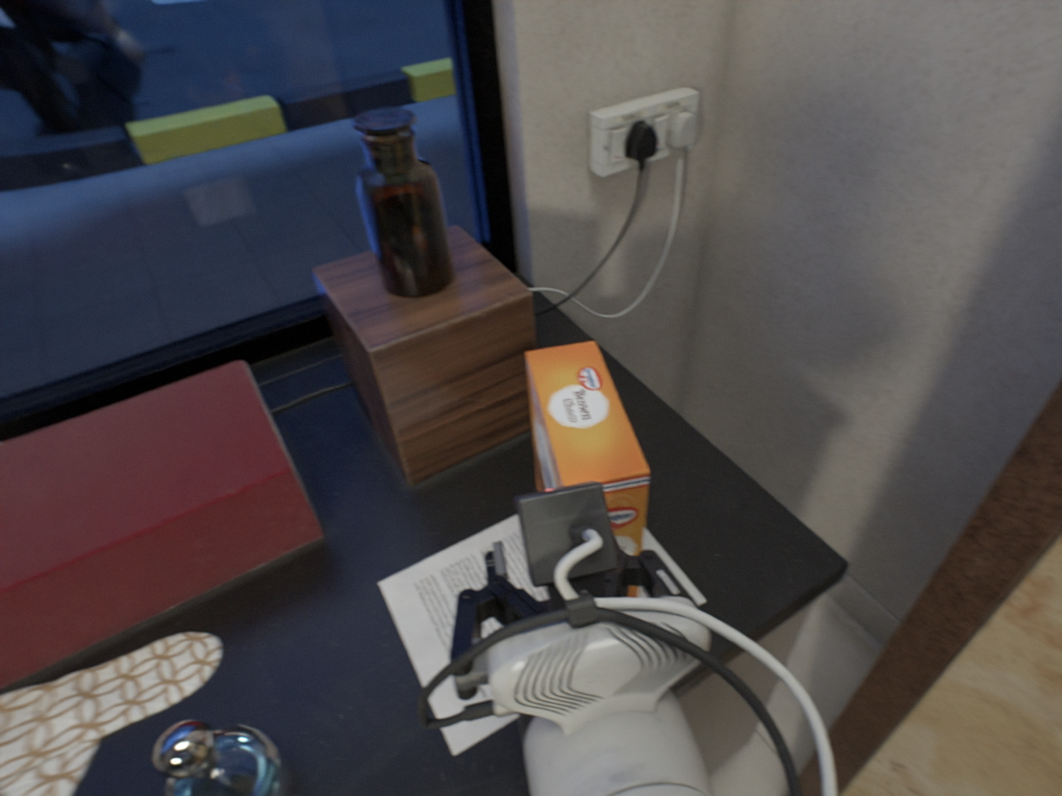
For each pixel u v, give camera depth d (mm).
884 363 874
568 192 877
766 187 928
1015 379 728
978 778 559
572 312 1013
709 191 1027
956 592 495
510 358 635
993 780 545
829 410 994
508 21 719
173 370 769
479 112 793
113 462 565
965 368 776
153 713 506
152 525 515
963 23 637
